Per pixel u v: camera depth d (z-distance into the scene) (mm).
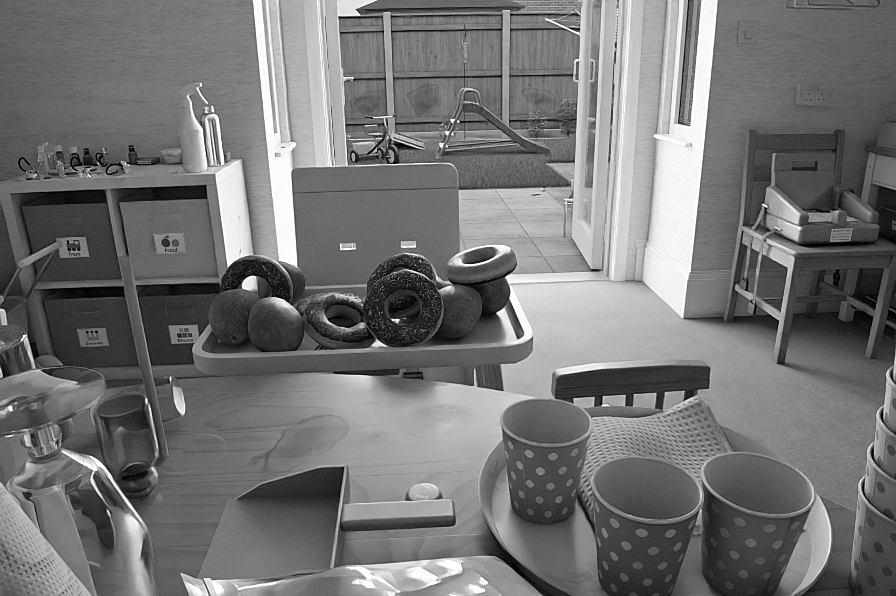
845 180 2761
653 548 392
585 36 3726
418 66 9413
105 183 2192
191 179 2205
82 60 2426
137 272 2337
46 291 2399
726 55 2555
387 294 843
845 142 2703
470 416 665
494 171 6830
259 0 2498
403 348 821
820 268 2342
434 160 7558
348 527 468
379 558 474
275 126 2965
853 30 2545
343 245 3473
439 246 1297
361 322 865
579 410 512
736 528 398
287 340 817
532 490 486
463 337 901
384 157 7296
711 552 423
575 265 3719
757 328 2795
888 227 2600
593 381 1186
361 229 1282
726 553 411
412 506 484
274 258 2740
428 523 471
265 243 2716
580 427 512
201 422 662
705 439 581
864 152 2722
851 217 2456
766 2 2492
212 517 520
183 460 597
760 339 2684
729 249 2841
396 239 1290
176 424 659
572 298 3200
